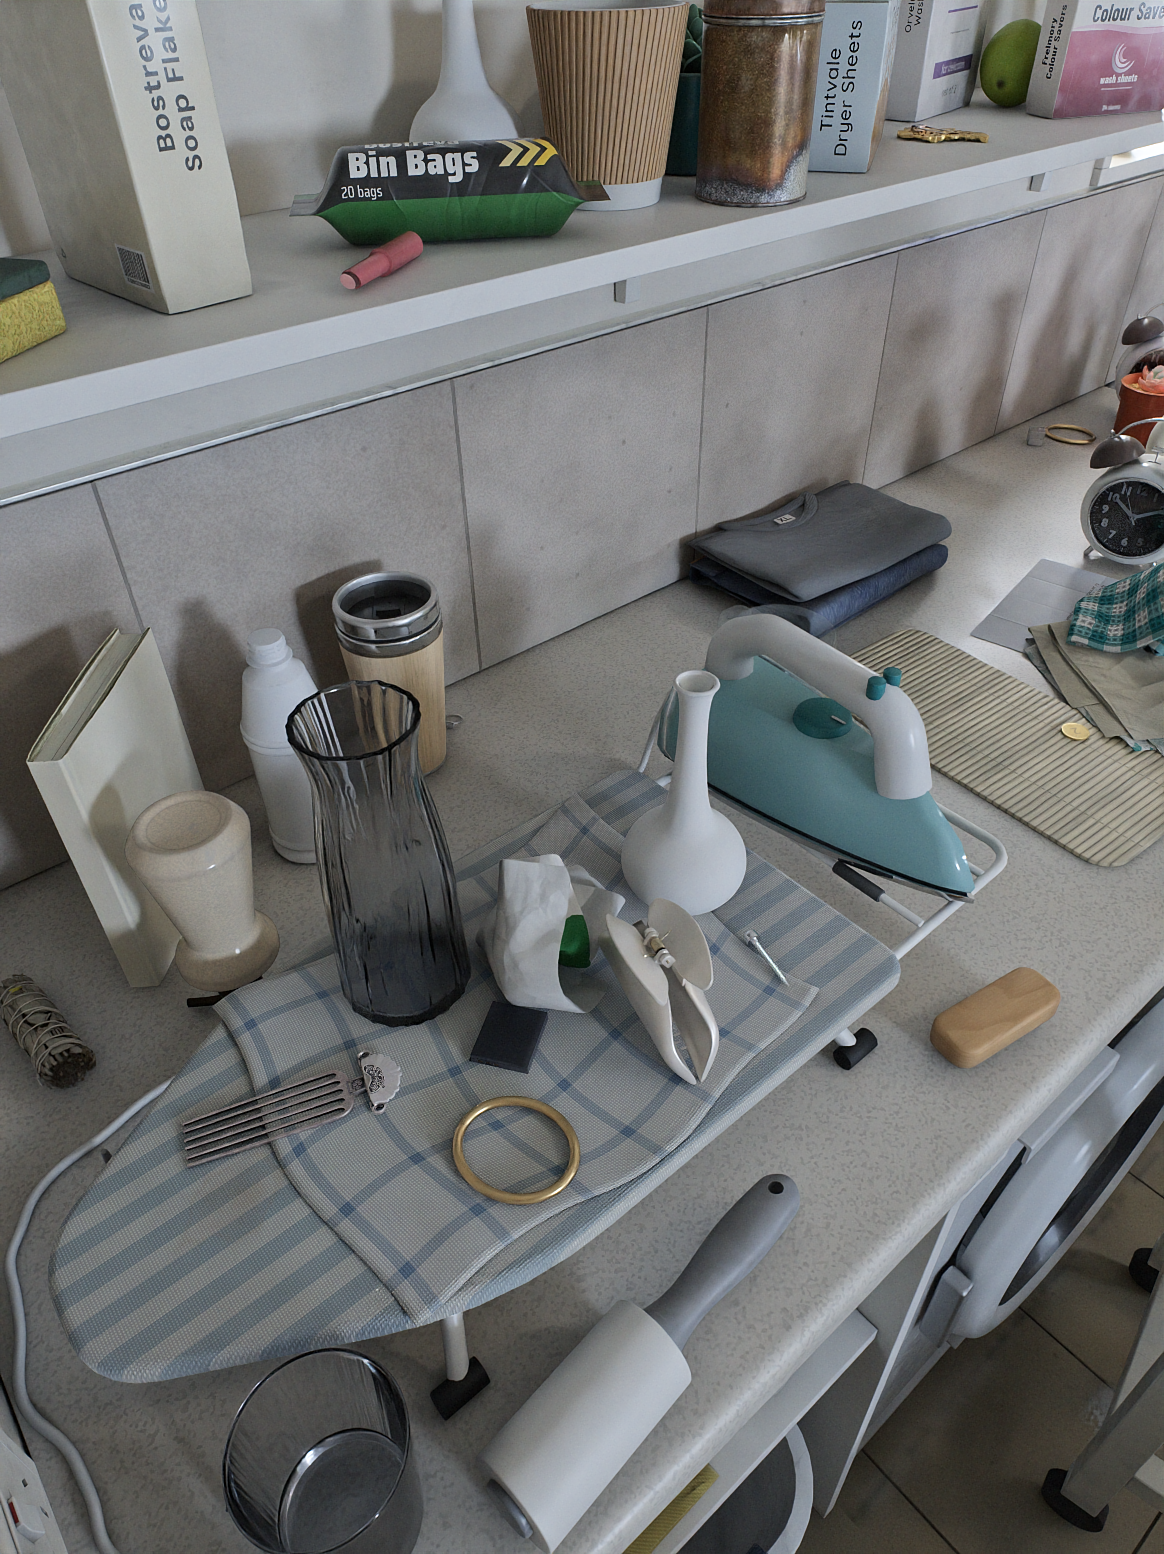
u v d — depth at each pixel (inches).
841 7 28.55
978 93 43.25
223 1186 21.61
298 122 27.89
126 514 29.60
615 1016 24.71
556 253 24.34
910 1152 25.41
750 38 25.38
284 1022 24.75
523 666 42.06
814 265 43.28
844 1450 44.05
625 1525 19.81
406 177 23.83
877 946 26.26
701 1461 21.00
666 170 31.03
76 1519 19.89
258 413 31.05
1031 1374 54.01
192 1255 20.51
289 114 27.65
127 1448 20.79
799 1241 23.77
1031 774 36.03
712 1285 21.71
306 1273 20.19
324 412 31.89
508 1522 19.22
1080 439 58.67
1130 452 44.45
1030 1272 47.04
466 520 37.62
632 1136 22.26
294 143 28.08
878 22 28.53
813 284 43.36
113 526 29.52
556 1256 20.52
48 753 25.00
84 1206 21.33
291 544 33.47
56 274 23.71
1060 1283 57.53
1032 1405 52.90
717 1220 24.18
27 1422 21.19
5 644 29.15
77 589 29.71
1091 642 40.88
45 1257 23.80
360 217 24.14
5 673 29.54
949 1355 54.78
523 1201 21.02
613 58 25.10
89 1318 19.62
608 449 40.38
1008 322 54.39
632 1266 23.40
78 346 19.66
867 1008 25.15
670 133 27.46
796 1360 22.29
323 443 32.48
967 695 39.68
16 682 29.87
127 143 19.09
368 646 32.63
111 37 18.19
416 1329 22.44
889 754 26.71
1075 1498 47.13
